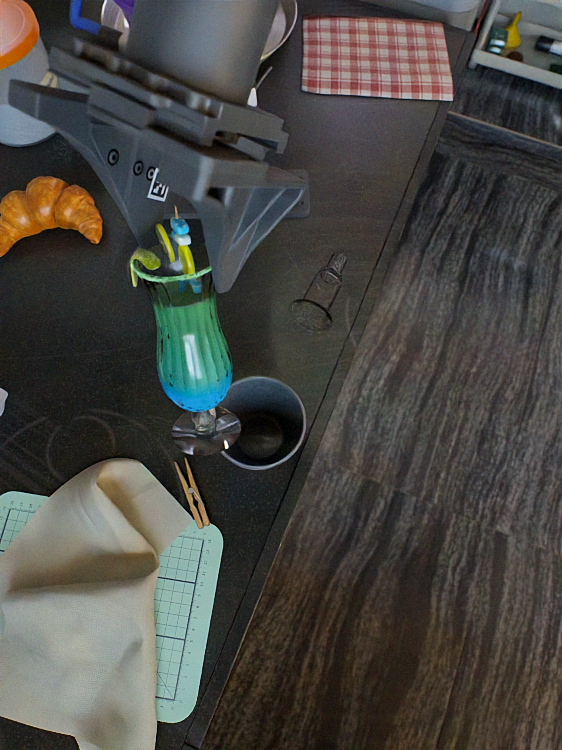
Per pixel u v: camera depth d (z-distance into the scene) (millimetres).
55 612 427
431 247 1581
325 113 681
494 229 1610
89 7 760
